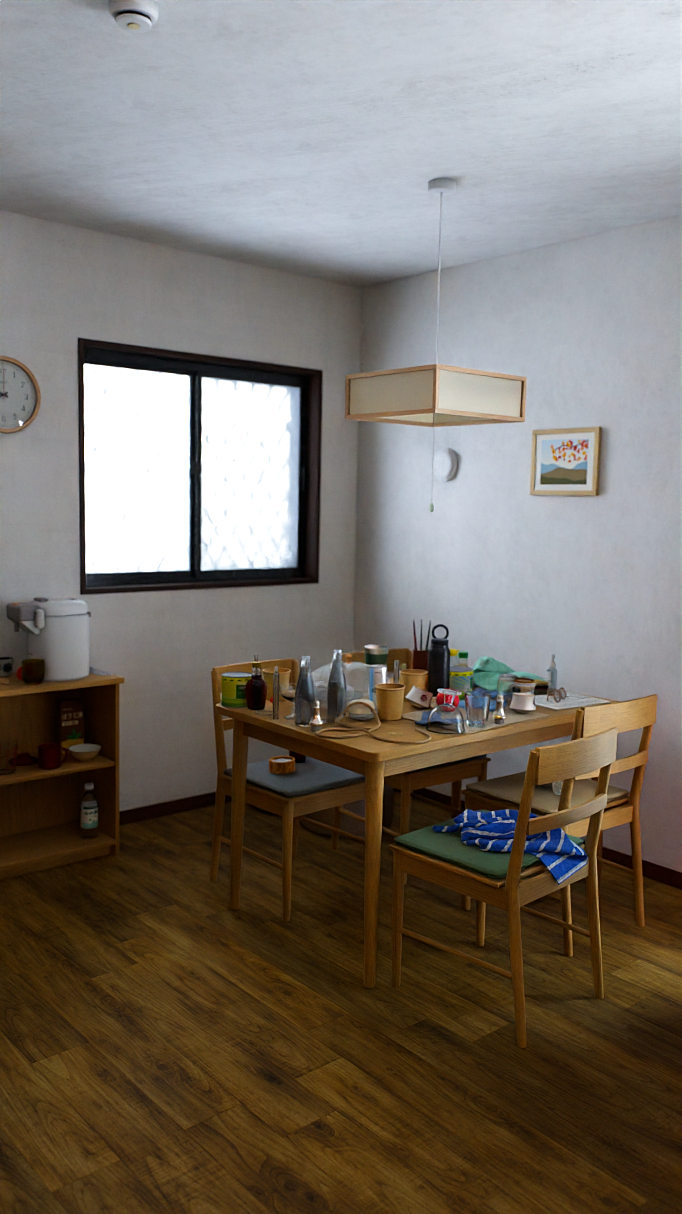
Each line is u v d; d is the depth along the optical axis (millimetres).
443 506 4428
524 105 2571
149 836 4053
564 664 3969
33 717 3865
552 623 4003
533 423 4023
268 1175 2050
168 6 2100
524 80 2421
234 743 3280
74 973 2888
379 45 2252
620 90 2471
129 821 4204
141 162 3069
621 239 3674
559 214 3518
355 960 3001
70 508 3906
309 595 4732
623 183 3172
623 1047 2560
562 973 2950
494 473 4193
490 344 4173
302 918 3292
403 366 4573
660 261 3558
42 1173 2046
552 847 2707
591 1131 2217
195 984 2835
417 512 4554
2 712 3782
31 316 3735
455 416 3470
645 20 2119
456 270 4296
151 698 4224
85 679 3682
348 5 2077
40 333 3763
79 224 3786
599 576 3821
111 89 2530
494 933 3211
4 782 3509
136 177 3213
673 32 2170
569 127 2714
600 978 2801
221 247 4075
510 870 2526
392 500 4676
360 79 2433
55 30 2222
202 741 4414
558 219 3579
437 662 3361
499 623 4216
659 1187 2045
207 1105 2278
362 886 3574
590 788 3320
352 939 3143
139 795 4232
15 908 3330
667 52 2264
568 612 3941
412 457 4560
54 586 3893
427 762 2916
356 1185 2026
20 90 2553
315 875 3669
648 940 3189
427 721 3040
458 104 2572
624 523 3725
